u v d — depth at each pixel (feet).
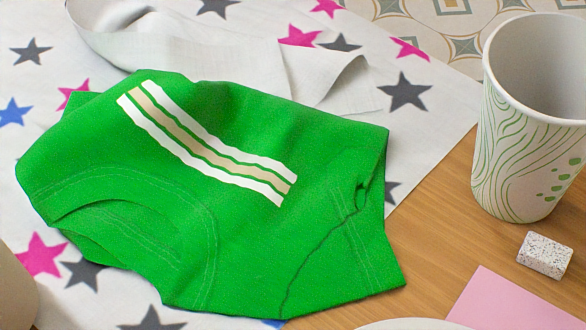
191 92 1.651
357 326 1.522
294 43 1.949
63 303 1.536
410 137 1.786
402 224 1.656
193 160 1.715
